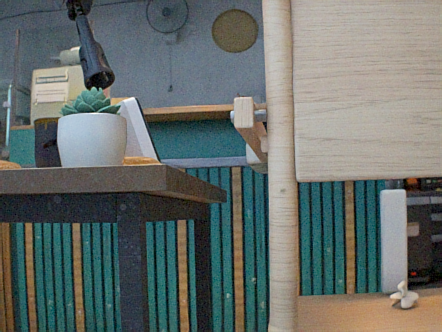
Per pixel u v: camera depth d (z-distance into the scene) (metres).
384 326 0.576
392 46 0.519
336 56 0.527
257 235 2.202
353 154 0.516
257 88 5.341
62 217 0.563
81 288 2.252
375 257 2.147
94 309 2.254
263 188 2.217
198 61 5.422
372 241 2.154
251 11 5.417
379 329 0.563
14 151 2.335
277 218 0.529
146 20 5.514
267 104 0.537
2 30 5.677
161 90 5.431
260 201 2.213
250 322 2.174
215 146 2.250
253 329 2.170
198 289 1.044
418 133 0.508
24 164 2.321
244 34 5.393
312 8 0.534
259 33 5.388
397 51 0.518
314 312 0.697
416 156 0.507
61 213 0.563
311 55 0.530
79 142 0.603
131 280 0.546
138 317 0.542
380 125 0.515
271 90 0.530
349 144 0.518
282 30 0.526
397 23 0.520
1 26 5.683
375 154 0.513
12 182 0.534
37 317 2.275
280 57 0.526
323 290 2.172
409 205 4.415
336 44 0.528
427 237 4.375
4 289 2.293
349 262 2.156
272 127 0.530
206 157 2.250
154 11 5.182
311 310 0.713
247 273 2.193
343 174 0.516
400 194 0.810
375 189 2.187
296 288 0.534
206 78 5.398
